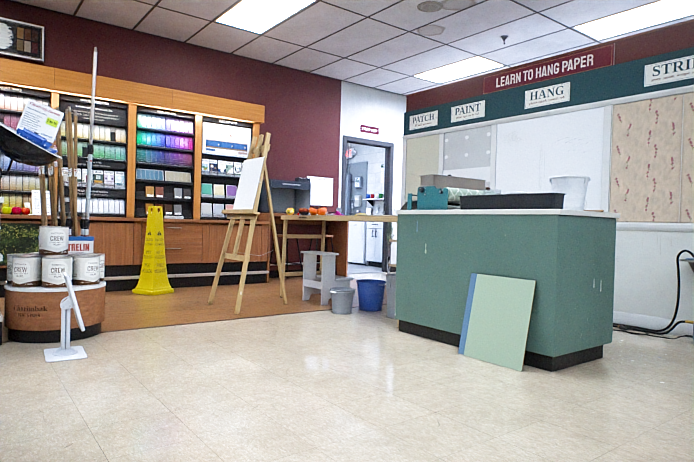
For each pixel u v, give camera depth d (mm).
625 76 4236
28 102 3390
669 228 3944
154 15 5468
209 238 6009
